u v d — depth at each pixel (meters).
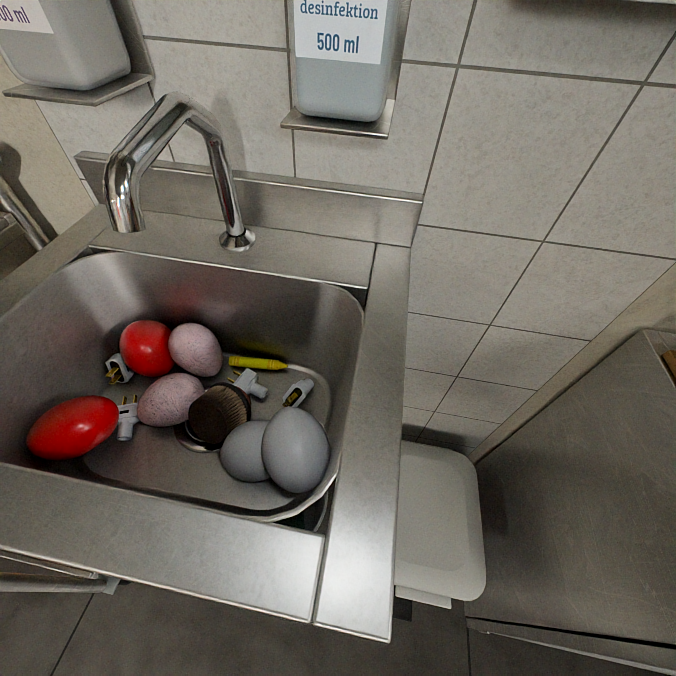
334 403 0.407
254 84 0.311
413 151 0.330
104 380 0.411
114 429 0.355
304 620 0.174
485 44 0.261
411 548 0.603
